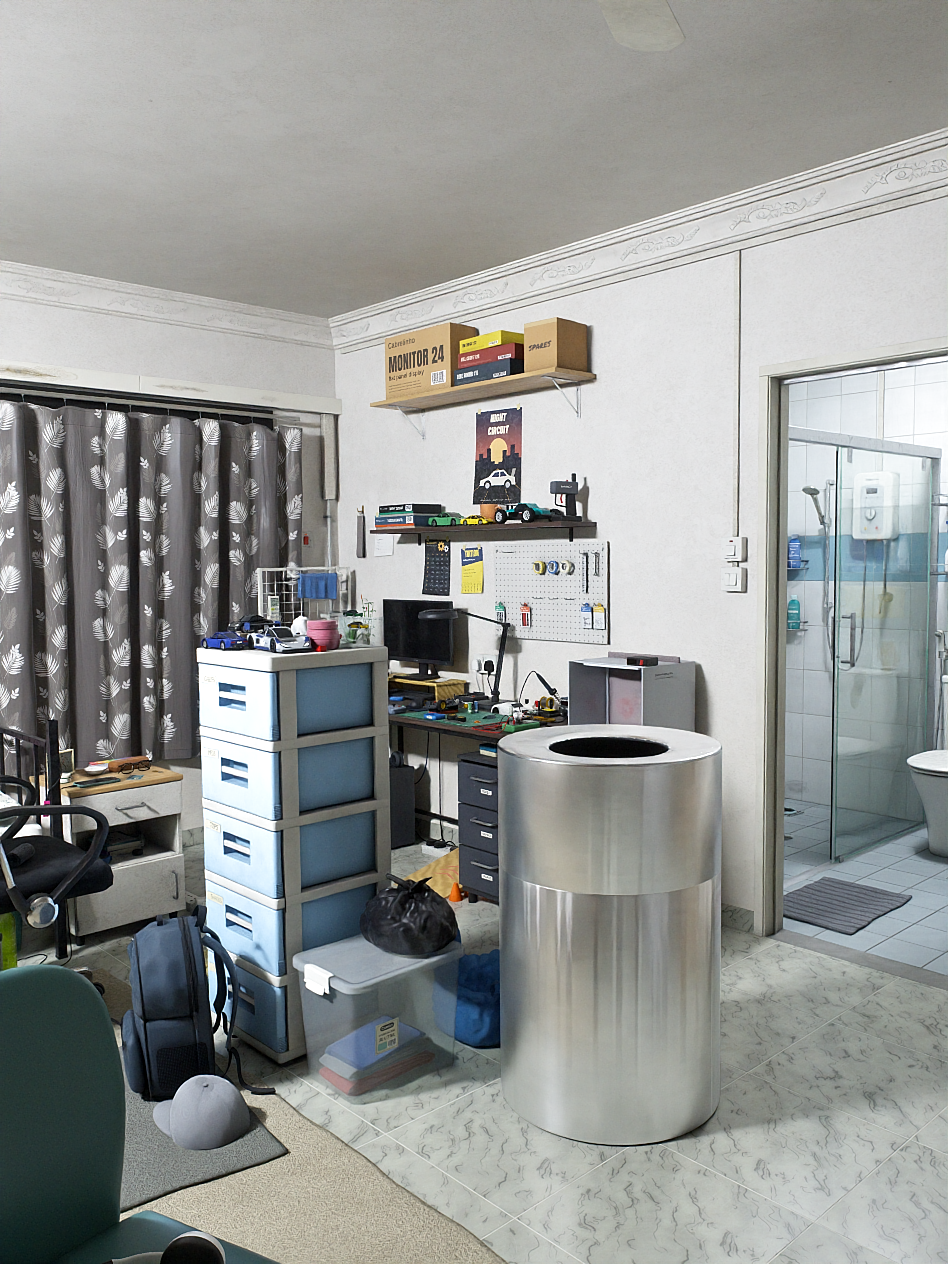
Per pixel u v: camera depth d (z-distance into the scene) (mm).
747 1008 3180
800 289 3519
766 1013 3144
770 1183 2293
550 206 3657
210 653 2953
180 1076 2629
